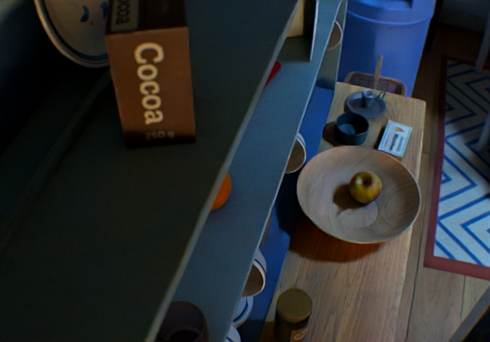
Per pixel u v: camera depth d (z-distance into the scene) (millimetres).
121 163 461
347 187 1337
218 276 731
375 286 1167
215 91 522
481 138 2583
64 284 383
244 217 797
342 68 2344
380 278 1180
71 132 472
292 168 1066
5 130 469
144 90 425
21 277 385
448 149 2652
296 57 1049
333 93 1556
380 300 1143
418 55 2289
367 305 1136
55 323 361
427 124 2779
